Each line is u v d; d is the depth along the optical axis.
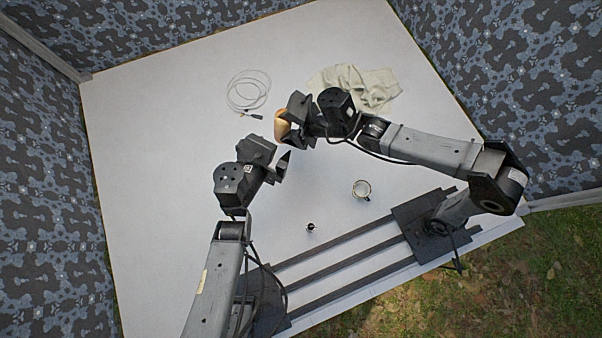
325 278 0.793
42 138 0.757
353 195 0.866
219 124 0.958
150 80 1.021
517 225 0.837
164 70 1.035
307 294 0.780
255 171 0.580
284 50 1.058
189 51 1.062
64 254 0.687
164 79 1.022
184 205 0.867
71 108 0.948
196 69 1.035
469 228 0.825
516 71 0.750
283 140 0.717
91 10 0.845
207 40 1.079
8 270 0.548
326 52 1.052
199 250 0.823
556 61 0.643
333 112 0.550
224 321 0.392
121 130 0.956
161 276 0.800
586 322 1.507
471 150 0.441
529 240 1.654
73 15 0.833
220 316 0.392
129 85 1.016
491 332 1.500
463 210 0.555
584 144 0.657
